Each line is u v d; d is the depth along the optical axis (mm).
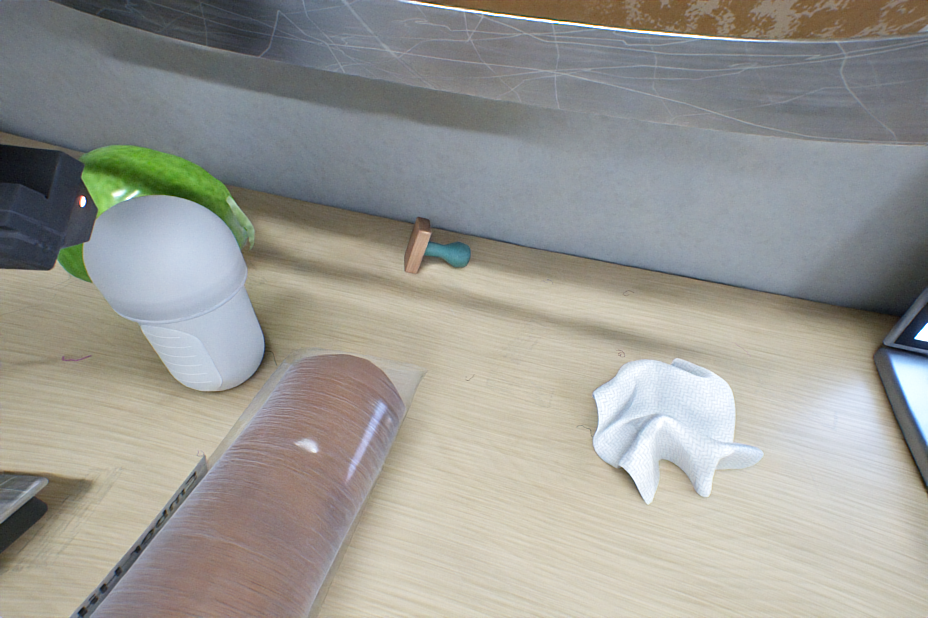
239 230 477
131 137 630
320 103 526
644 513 351
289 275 510
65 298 474
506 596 311
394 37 201
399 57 206
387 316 475
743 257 517
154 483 354
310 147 567
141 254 301
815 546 345
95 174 412
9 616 309
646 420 355
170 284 310
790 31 209
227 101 556
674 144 458
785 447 395
